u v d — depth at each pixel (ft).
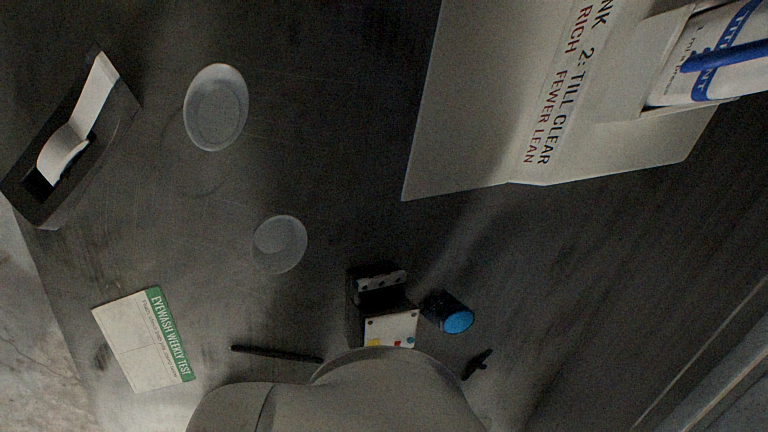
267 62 0.924
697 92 0.618
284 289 1.294
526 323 1.221
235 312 1.386
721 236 0.851
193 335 1.485
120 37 0.944
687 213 0.913
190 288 1.356
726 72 0.582
